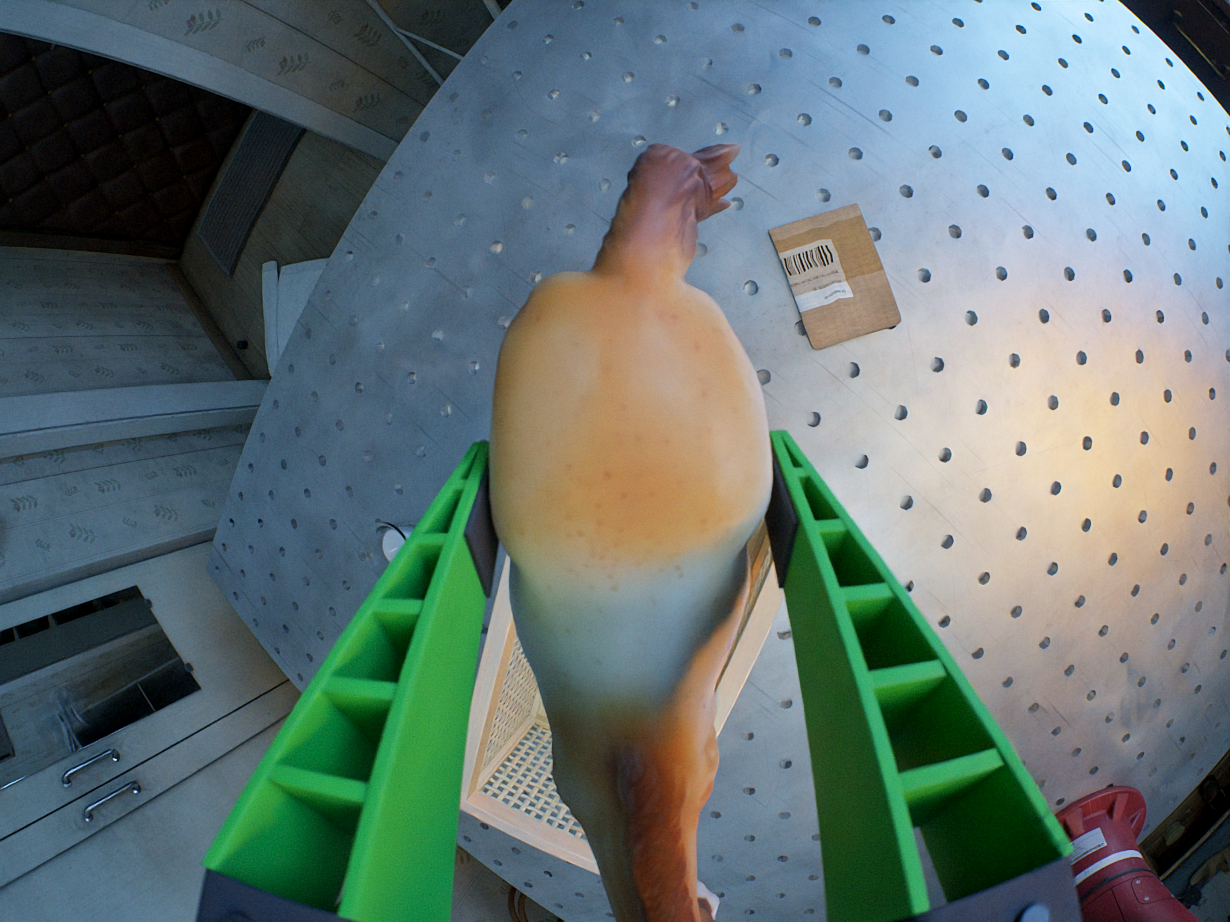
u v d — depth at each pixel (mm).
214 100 1428
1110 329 345
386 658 76
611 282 93
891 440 419
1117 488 358
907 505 430
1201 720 324
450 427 527
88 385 1074
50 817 394
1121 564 361
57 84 781
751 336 441
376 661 74
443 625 75
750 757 483
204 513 1192
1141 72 278
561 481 87
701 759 103
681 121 432
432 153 500
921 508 417
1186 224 296
